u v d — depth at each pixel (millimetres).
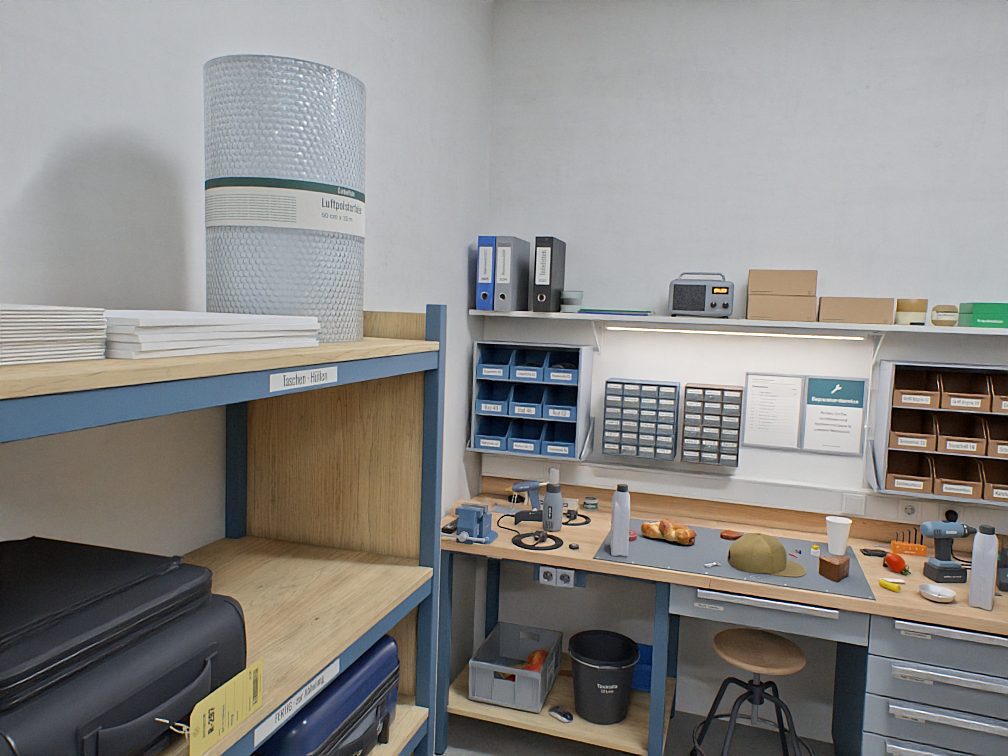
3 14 1218
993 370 2864
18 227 1257
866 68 2928
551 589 3497
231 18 1718
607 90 3235
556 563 2688
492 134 3409
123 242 1461
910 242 2928
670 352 3240
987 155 2830
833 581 2527
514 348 3441
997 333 2639
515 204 3402
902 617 2352
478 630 3629
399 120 2539
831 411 3057
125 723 857
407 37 2561
